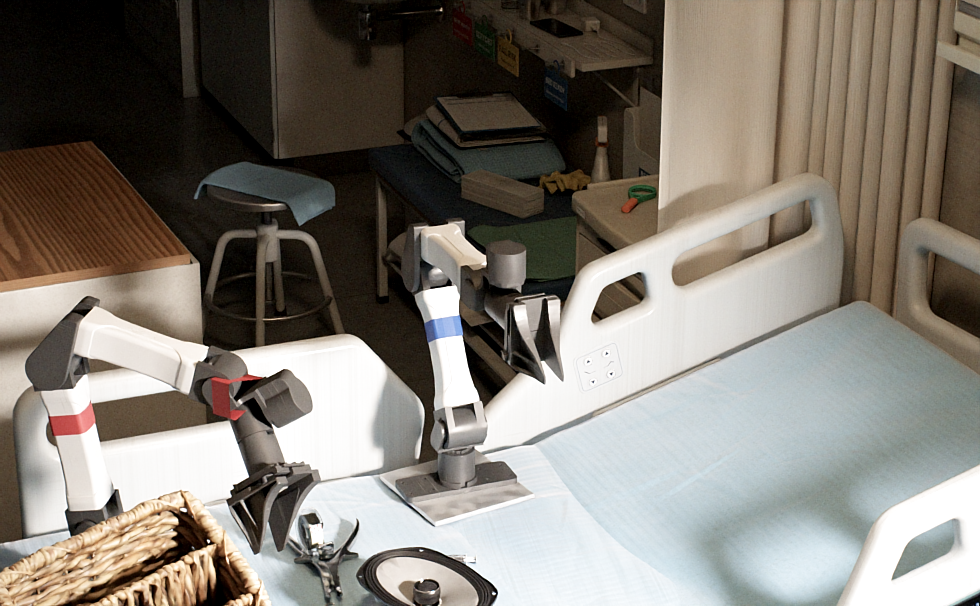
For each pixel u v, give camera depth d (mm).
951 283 3970
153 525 2840
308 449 3469
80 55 8103
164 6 7677
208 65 7335
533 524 3311
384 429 3514
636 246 3609
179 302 4002
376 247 6191
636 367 3678
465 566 3036
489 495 3381
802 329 3703
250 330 5600
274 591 3110
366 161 6829
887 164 3854
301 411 2887
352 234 6291
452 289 3360
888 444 3323
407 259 3359
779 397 3523
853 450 3332
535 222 5081
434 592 2973
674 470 3403
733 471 3360
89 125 7271
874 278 3944
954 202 3924
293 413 2888
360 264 6061
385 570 3033
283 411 2887
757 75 3682
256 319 5279
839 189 3847
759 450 3396
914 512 2757
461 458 3365
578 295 3582
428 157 5540
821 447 3360
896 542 2755
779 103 3774
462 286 3145
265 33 6581
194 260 4001
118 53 8136
